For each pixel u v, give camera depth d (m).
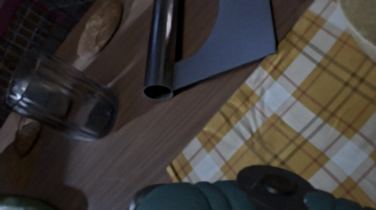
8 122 0.586
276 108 0.237
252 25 0.277
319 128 0.210
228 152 0.249
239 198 0.052
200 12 0.341
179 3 0.372
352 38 0.217
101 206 0.322
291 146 0.218
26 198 0.377
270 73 0.253
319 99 0.218
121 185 0.315
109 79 0.403
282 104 0.235
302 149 0.212
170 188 0.053
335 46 0.224
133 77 0.371
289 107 0.231
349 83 0.207
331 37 0.229
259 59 0.268
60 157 0.409
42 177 0.421
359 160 0.184
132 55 0.390
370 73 0.199
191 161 0.268
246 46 0.272
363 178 0.178
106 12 0.456
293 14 0.263
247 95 0.259
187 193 0.051
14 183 0.474
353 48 0.214
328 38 0.230
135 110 0.346
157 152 0.301
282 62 0.249
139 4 0.430
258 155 0.232
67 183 0.376
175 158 0.282
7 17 0.556
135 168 0.311
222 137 0.258
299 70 0.237
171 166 0.280
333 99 0.211
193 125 0.286
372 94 0.193
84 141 0.386
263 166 0.062
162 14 0.336
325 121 0.209
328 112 0.210
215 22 0.320
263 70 0.259
